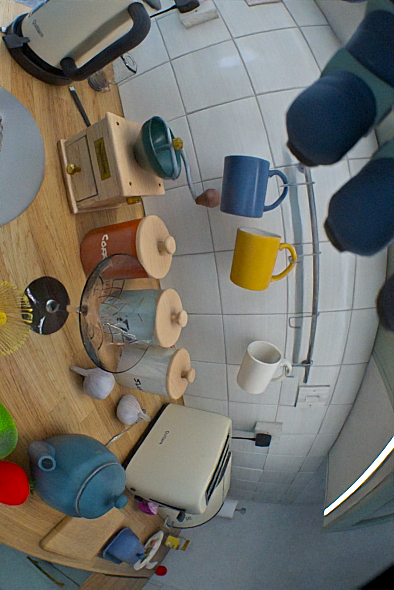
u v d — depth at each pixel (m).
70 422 0.284
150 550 0.355
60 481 0.163
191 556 0.429
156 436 0.424
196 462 0.336
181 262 0.515
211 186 0.431
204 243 0.475
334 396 0.393
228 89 0.348
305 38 0.225
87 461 0.193
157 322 0.305
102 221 0.398
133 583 0.237
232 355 0.515
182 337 0.575
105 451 0.225
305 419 0.448
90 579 0.169
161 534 0.423
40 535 0.154
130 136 0.295
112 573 0.209
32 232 0.274
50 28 0.186
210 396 0.589
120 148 0.273
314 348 0.404
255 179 0.301
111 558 0.226
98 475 0.180
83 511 0.145
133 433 0.414
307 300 0.392
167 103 0.416
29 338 0.255
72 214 0.338
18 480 0.144
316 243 0.325
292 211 0.366
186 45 0.346
